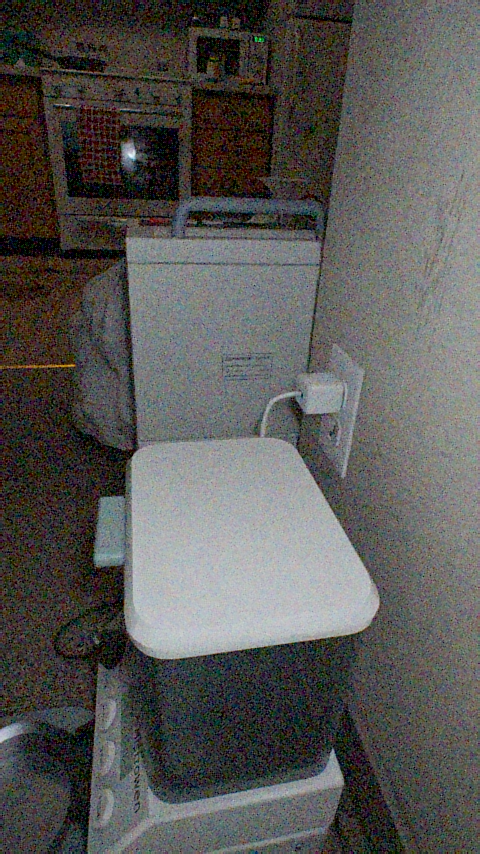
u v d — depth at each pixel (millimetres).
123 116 2553
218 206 553
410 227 340
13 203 2688
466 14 274
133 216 2795
